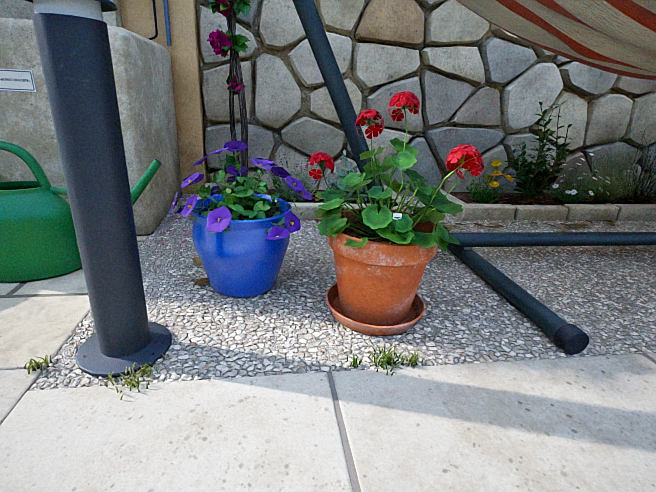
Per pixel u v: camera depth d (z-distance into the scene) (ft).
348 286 2.386
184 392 1.869
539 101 5.574
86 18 1.495
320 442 1.643
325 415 1.781
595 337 2.519
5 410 1.710
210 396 1.853
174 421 1.706
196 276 3.031
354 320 2.486
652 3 2.649
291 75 5.028
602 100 5.773
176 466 1.506
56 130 1.626
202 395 1.857
